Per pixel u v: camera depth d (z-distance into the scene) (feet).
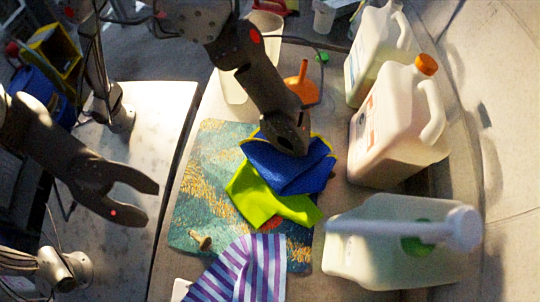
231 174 1.685
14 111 0.528
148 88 2.174
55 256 1.085
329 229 0.516
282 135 1.307
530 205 0.488
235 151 1.767
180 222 1.518
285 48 2.310
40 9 6.009
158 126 1.969
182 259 1.410
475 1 0.816
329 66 2.206
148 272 1.419
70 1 0.631
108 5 8.652
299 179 1.624
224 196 1.612
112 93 1.651
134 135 1.926
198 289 1.305
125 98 2.122
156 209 1.641
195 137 1.825
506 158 0.695
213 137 1.818
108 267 1.398
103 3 0.765
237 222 1.533
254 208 1.540
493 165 0.788
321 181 1.556
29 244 3.190
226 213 1.558
